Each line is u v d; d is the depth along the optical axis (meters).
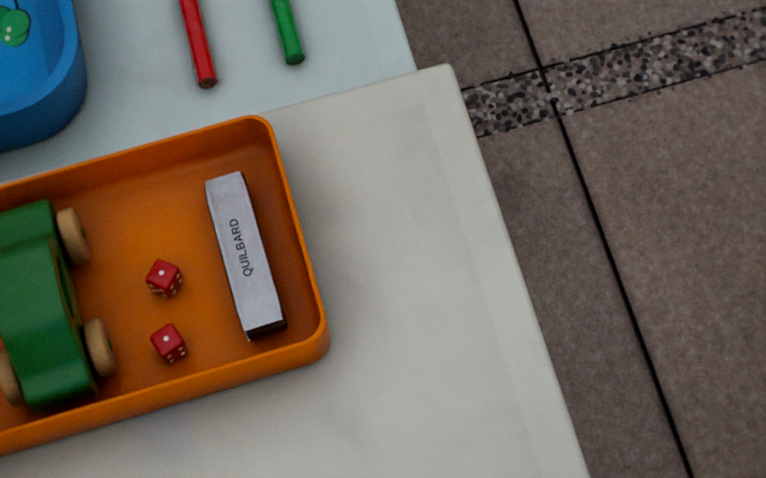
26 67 1.061
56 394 0.739
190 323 0.787
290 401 0.767
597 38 1.729
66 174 0.803
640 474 1.487
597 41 1.727
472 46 1.735
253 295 0.768
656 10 1.741
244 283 0.772
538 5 1.756
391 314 0.785
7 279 0.737
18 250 0.746
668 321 1.561
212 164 0.831
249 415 0.765
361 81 1.041
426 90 0.847
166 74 1.055
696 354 1.542
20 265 0.740
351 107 0.846
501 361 0.769
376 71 1.044
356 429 0.757
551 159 1.659
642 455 1.496
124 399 0.737
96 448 0.762
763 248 1.592
